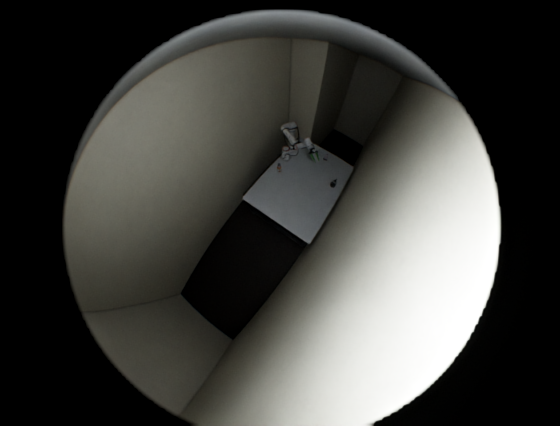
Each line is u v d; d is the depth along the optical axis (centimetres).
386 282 24.5
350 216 92.7
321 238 153.8
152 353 56.9
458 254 7.7
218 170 162.5
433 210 17.9
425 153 24.6
